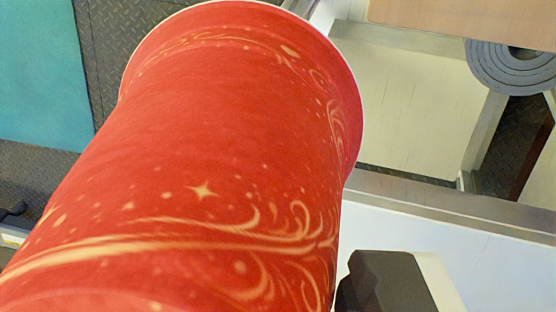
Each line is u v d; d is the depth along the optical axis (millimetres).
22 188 1726
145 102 100
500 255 407
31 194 1733
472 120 917
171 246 61
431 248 420
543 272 406
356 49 893
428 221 405
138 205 68
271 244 71
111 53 1321
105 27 1280
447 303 78
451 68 871
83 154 94
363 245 437
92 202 70
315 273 78
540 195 887
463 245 410
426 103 920
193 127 86
